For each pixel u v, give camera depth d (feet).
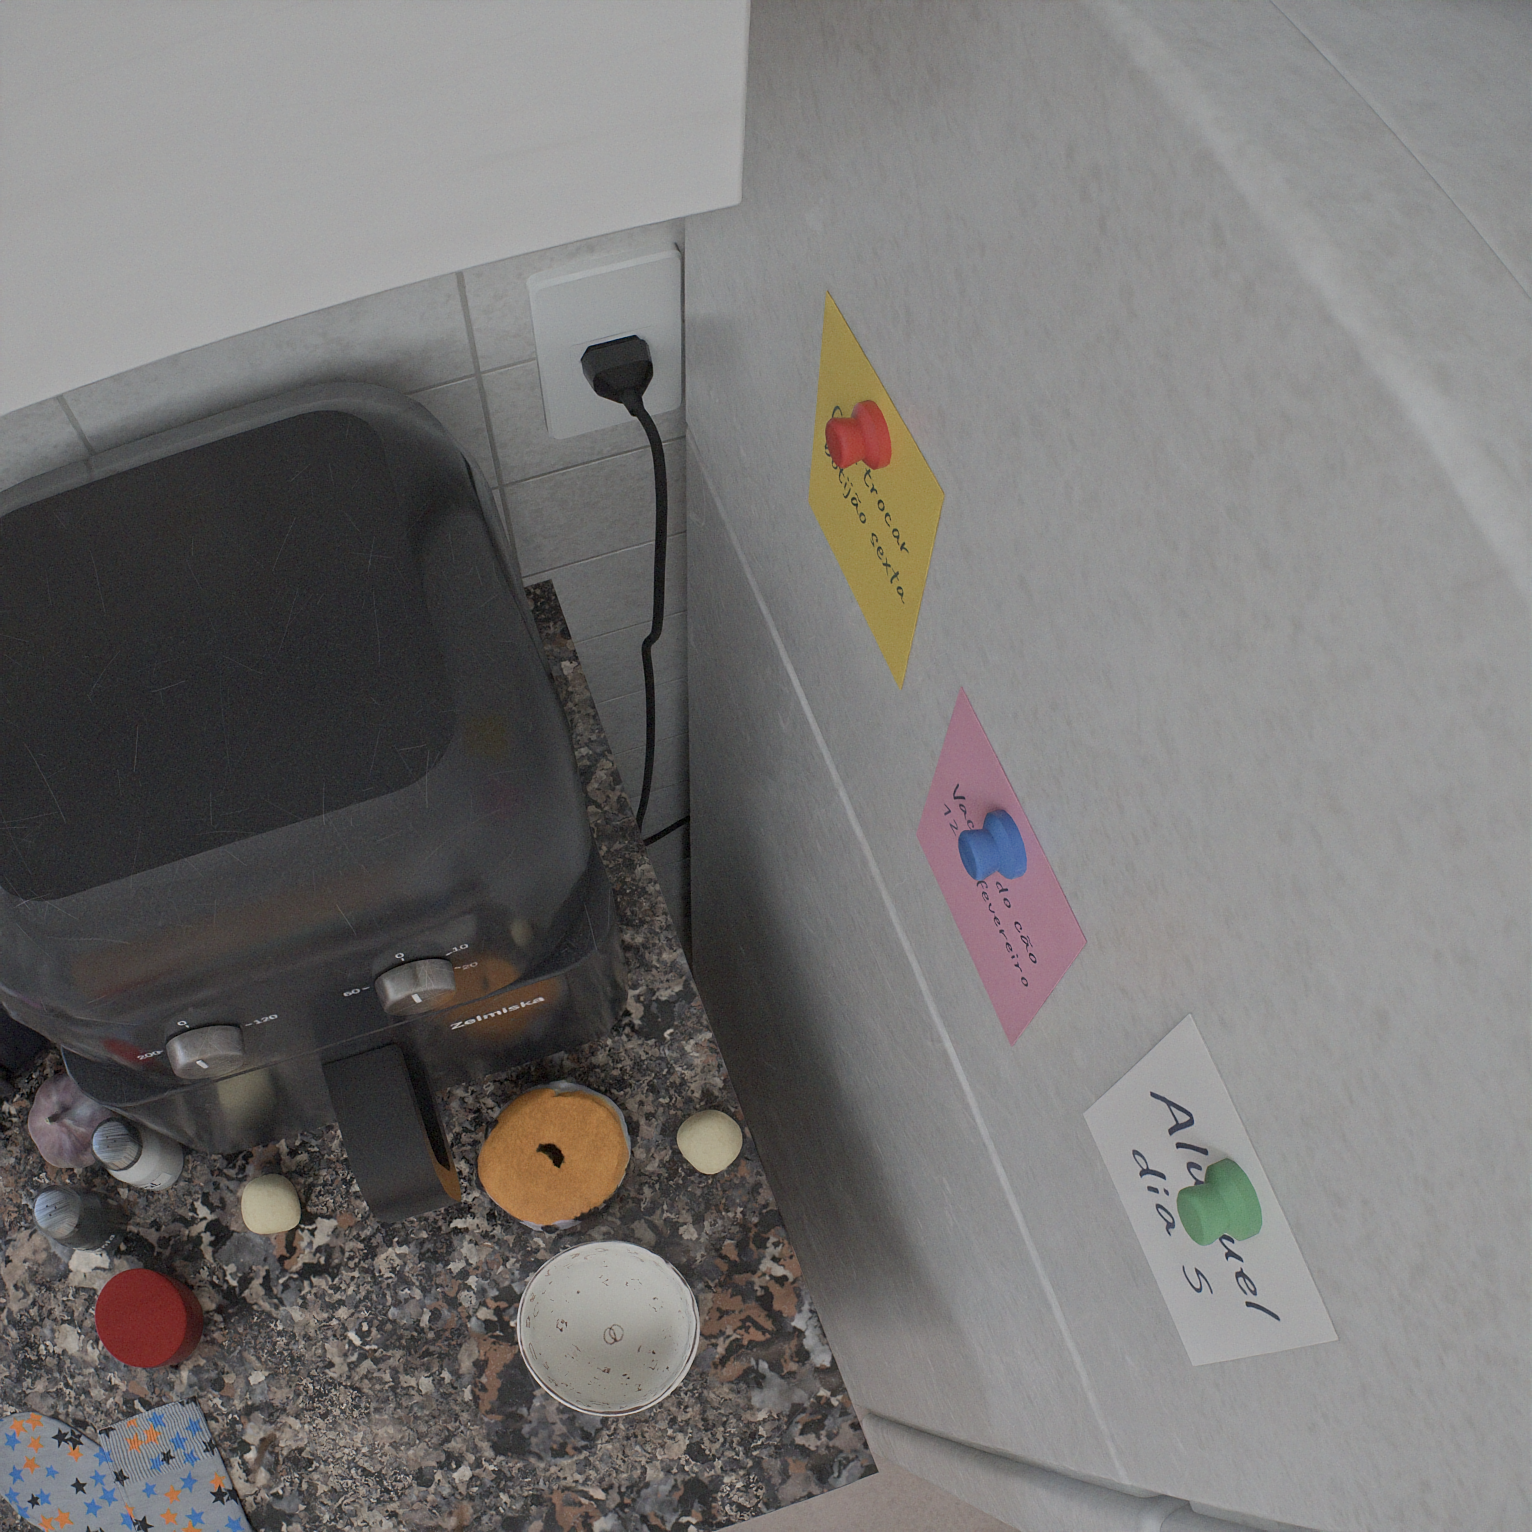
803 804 2.308
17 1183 2.297
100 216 0.553
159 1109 1.900
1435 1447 0.836
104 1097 1.846
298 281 0.641
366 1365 2.213
